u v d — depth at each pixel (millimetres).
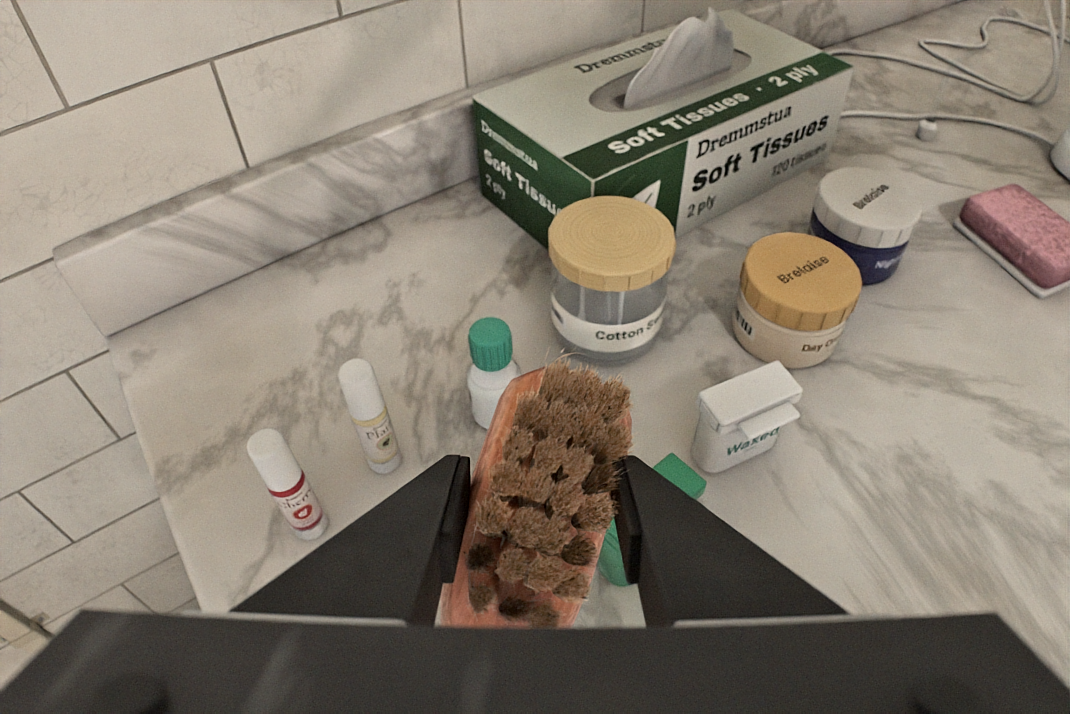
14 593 493
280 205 412
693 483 277
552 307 374
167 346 391
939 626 64
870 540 307
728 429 300
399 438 348
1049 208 427
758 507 320
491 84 460
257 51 365
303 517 297
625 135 389
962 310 402
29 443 426
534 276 423
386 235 451
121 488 496
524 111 407
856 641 62
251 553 308
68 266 355
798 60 453
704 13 540
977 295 410
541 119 401
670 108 409
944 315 399
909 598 289
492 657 61
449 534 114
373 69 413
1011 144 524
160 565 573
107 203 366
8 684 54
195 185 392
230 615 84
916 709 53
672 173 399
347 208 443
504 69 468
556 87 426
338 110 417
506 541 139
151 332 399
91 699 51
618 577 286
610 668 60
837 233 395
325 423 355
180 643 61
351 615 89
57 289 378
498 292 415
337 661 60
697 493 278
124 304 389
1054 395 359
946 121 545
